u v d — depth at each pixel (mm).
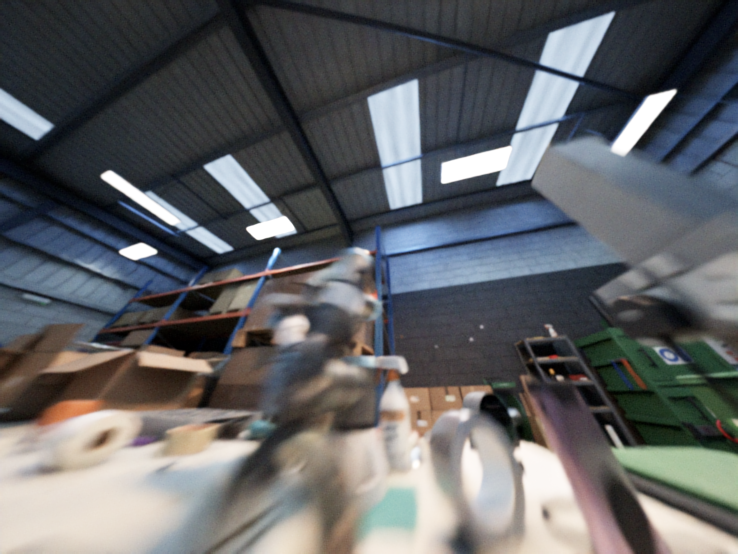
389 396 391
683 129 2692
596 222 260
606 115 3209
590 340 2179
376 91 2935
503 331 2909
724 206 166
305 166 4011
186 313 4255
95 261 4446
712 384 140
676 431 1473
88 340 4083
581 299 2859
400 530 177
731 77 2189
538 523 179
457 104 3101
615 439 1706
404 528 180
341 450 137
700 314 152
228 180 4318
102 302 4470
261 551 119
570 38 2478
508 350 2724
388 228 5510
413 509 210
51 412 443
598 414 2043
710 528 244
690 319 155
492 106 3122
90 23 2171
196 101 2937
